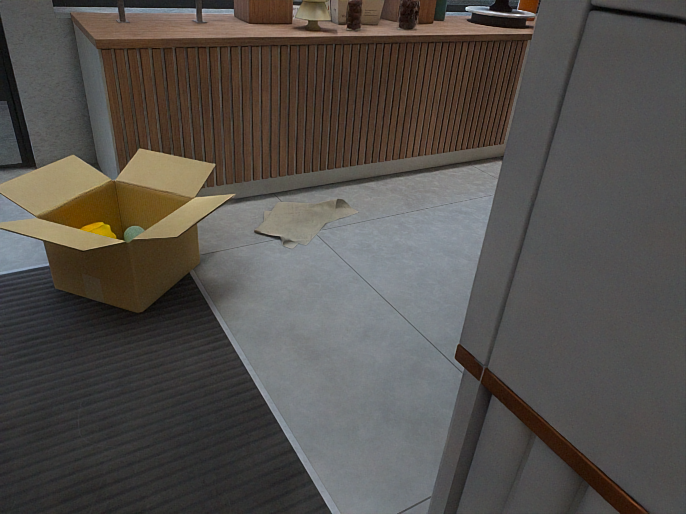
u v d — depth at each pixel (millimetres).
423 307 1339
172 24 1654
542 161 310
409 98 1962
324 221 1698
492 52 2059
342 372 1116
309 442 955
